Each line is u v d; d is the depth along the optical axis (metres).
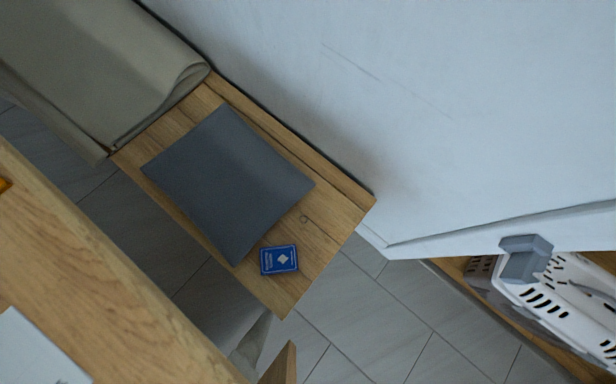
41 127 1.207
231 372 0.328
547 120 0.287
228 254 0.608
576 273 0.818
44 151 1.172
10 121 1.207
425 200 0.585
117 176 1.155
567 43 0.231
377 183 0.683
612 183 0.295
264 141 0.703
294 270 0.623
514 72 0.273
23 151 1.167
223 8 0.548
